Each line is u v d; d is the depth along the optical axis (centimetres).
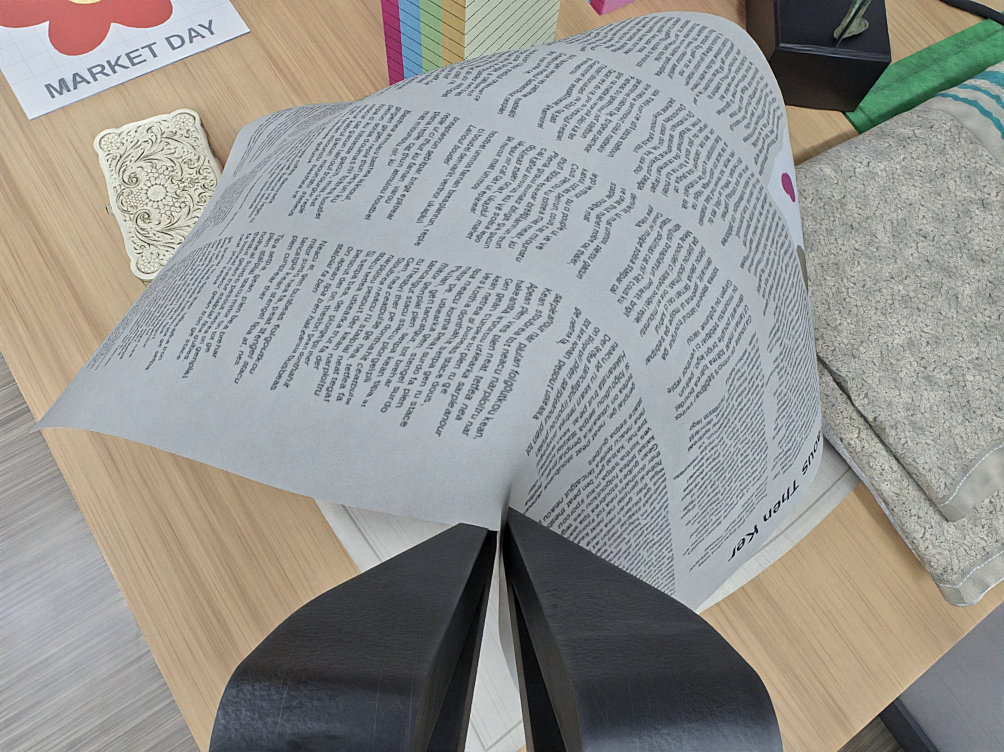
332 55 37.8
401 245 18.1
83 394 21.0
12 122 34.6
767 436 23.9
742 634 30.2
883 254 33.2
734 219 21.1
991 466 30.3
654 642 7.8
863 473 32.0
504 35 30.9
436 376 15.2
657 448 18.5
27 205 33.2
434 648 7.6
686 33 24.8
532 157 19.7
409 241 18.1
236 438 16.5
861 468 30.9
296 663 7.1
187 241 26.5
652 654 7.5
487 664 28.6
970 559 29.7
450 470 13.5
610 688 6.9
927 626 31.1
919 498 29.8
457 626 9.2
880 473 30.2
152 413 17.9
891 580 31.6
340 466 14.9
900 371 31.3
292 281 18.4
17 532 111.7
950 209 34.6
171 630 27.9
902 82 41.1
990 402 31.3
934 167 35.3
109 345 23.1
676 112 22.2
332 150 20.6
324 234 18.9
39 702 104.4
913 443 29.6
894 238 33.6
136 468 29.8
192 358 18.3
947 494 28.8
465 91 21.3
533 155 19.7
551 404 14.9
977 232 34.2
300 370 16.9
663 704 6.7
